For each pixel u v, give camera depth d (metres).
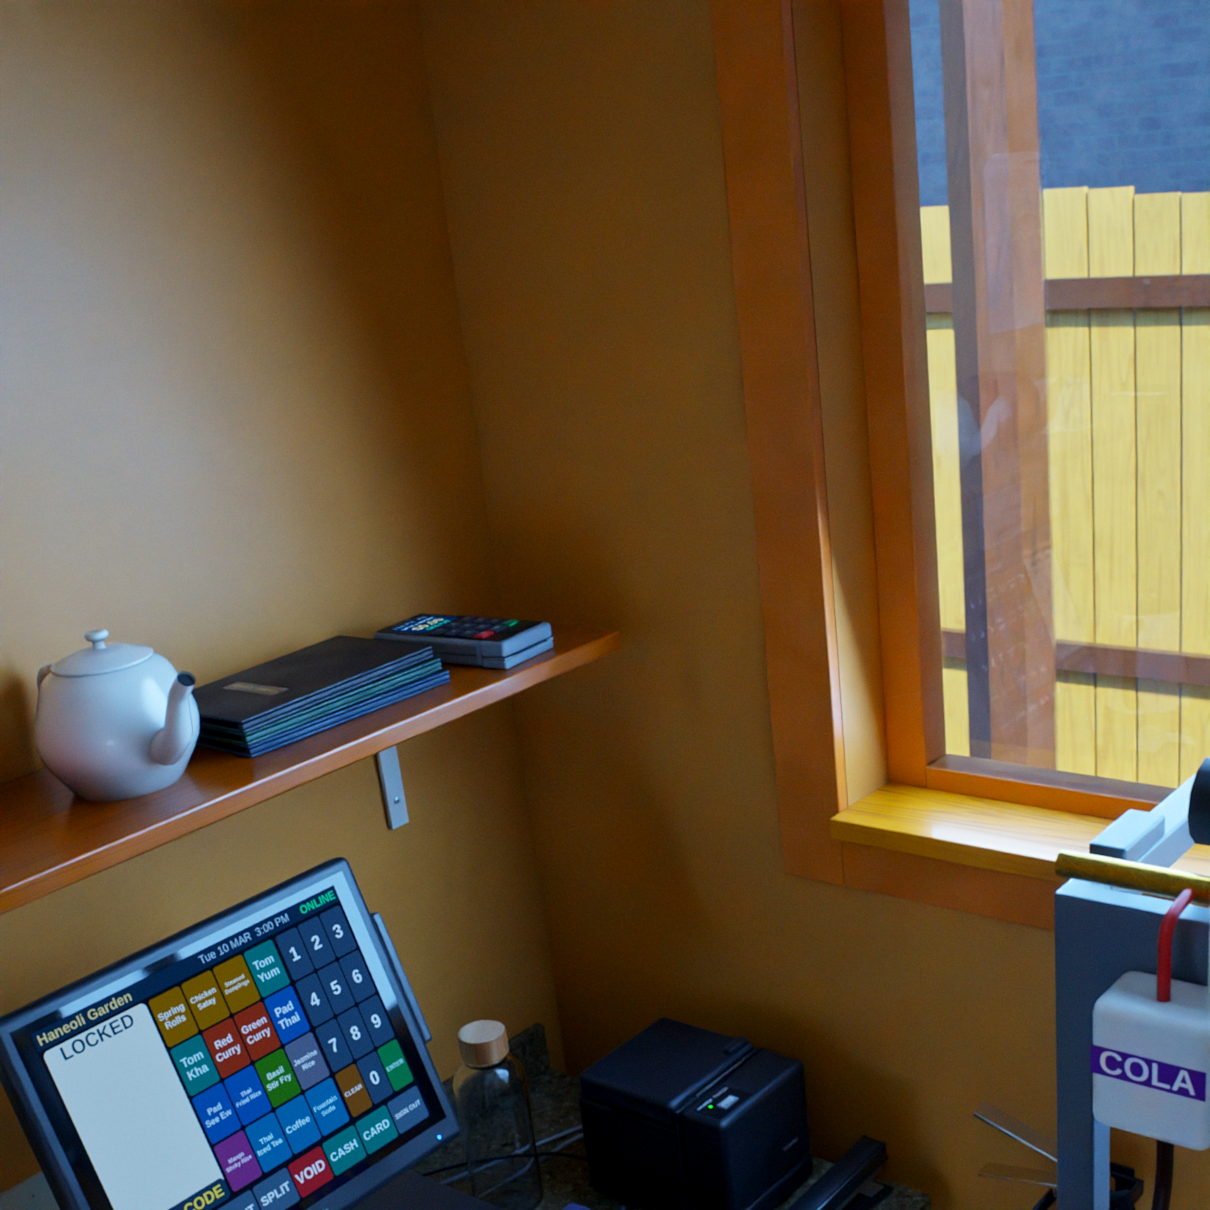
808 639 1.562
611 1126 1.683
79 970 1.478
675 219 1.507
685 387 1.568
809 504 1.507
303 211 1.541
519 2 1.529
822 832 1.634
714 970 1.822
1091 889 0.933
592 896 1.906
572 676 1.801
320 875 1.427
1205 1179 1.511
